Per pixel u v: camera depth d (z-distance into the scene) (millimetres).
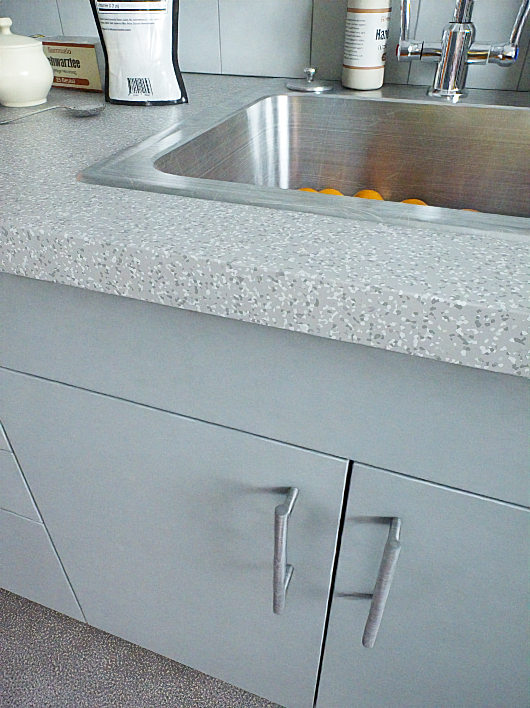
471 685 555
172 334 411
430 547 449
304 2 744
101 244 331
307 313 305
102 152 489
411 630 535
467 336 277
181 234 337
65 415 533
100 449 547
